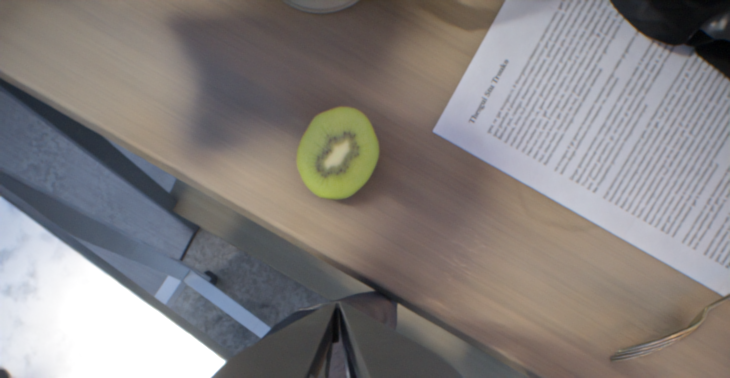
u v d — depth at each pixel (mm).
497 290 305
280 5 298
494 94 295
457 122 297
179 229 1167
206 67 303
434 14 294
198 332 383
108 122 309
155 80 305
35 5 305
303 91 301
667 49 288
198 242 1168
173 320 350
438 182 301
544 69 292
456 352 1000
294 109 302
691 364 303
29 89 319
